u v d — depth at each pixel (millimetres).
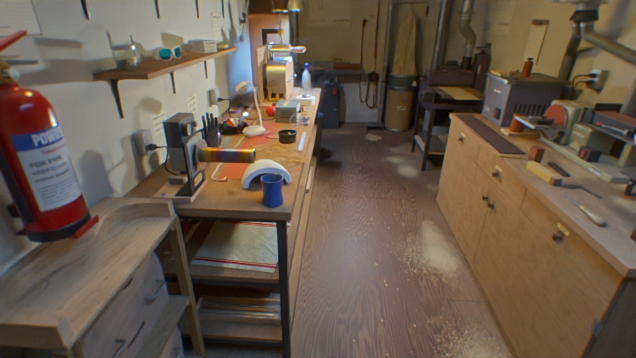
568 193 1434
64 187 859
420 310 1935
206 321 1690
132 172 1429
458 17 4330
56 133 826
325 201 3071
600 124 1611
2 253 874
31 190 811
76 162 1114
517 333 1609
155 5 1558
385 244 2495
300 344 1731
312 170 3316
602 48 1776
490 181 1939
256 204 1299
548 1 2484
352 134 4822
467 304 1977
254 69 3393
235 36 2803
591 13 1790
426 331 1806
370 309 1940
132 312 1118
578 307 1224
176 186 1391
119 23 1308
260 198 1342
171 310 1328
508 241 1720
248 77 3268
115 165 1315
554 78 2201
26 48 920
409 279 2163
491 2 3406
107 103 1256
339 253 2397
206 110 2228
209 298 1795
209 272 1469
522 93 2156
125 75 1168
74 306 850
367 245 2483
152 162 1584
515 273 1645
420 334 1789
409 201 3085
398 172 3653
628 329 1131
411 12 4394
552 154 1842
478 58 3375
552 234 1341
